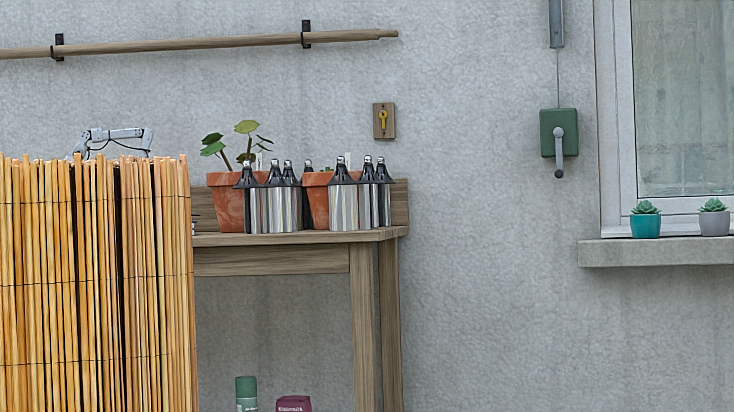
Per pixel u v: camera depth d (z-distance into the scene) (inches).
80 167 76.42
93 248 76.61
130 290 77.38
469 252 169.53
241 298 173.54
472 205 169.42
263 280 173.13
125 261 77.19
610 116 168.68
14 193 75.66
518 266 168.71
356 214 157.25
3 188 75.57
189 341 80.43
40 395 75.94
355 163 171.38
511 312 168.88
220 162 173.75
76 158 76.39
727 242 160.22
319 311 172.18
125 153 175.45
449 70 169.65
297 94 172.30
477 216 169.35
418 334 170.49
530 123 168.34
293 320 172.65
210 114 173.87
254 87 173.05
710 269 165.53
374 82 170.95
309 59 172.05
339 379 171.91
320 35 169.70
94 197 76.57
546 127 164.17
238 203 163.33
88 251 76.44
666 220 167.86
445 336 170.03
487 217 169.18
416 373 170.57
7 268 75.63
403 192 169.47
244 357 173.56
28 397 77.02
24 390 75.69
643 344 166.72
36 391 75.89
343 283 171.73
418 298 170.45
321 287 172.12
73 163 76.79
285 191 158.95
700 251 160.66
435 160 170.00
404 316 170.71
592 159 167.35
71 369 76.32
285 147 172.58
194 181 174.24
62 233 76.24
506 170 168.80
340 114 171.58
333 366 172.00
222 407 174.02
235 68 173.37
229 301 173.76
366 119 171.13
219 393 174.06
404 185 169.44
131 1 175.16
